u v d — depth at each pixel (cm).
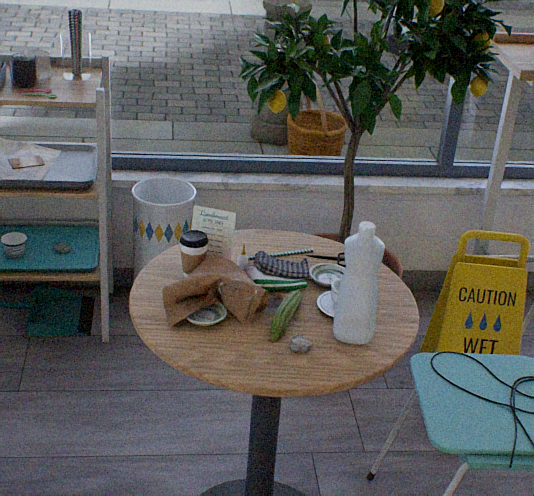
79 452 270.5
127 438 277.2
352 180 292.4
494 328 286.9
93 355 311.2
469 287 283.9
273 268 215.7
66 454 269.3
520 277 282.3
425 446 284.1
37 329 317.0
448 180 345.6
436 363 242.0
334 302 207.2
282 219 342.8
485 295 284.3
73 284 347.2
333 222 345.8
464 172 347.6
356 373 189.0
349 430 287.9
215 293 202.4
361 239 187.2
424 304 354.7
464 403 228.3
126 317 332.1
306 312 207.1
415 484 269.4
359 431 287.9
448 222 351.1
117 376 302.5
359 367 190.8
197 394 297.6
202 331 197.7
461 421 222.3
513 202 349.7
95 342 317.7
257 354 192.1
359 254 187.5
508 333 287.1
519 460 214.3
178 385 300.8
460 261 283.8
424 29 247.6
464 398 230.1
